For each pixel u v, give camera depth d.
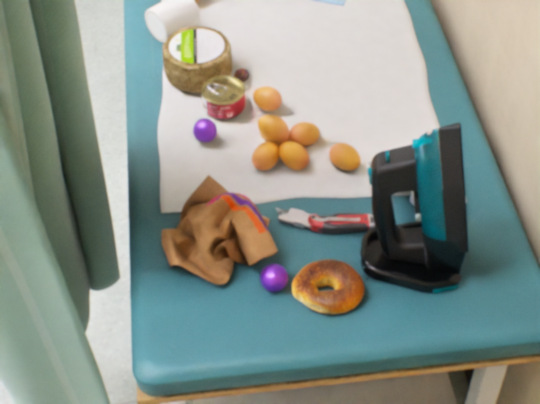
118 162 2.585
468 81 1.882
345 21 1.888
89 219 1.725
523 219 1.638
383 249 1.422
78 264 1.680
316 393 1.799
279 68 1.788
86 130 1.585
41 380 1.539
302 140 1.612
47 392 1.570
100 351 2.161
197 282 1.439
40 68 1.317
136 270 1.462
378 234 1.399
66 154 1.604
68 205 1.718
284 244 1.489
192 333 1.375
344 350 1.355
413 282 1.409
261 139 1.654
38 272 1.354
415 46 1.829
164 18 1.797
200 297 1.419
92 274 1.843
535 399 1.664
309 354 1.352
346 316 1.393
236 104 1.668
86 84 1.542
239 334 1.373
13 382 1.537
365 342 1.362
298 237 1.498
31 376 1.524
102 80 2.827
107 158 2.596
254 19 1.896
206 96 1.678
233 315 1.396
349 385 1.810
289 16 1.902
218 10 1.918
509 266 1.455
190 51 1.713
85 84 1.536
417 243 1.413
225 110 1.668
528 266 1.455
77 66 1.493
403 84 1.751
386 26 1.874
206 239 1.424
